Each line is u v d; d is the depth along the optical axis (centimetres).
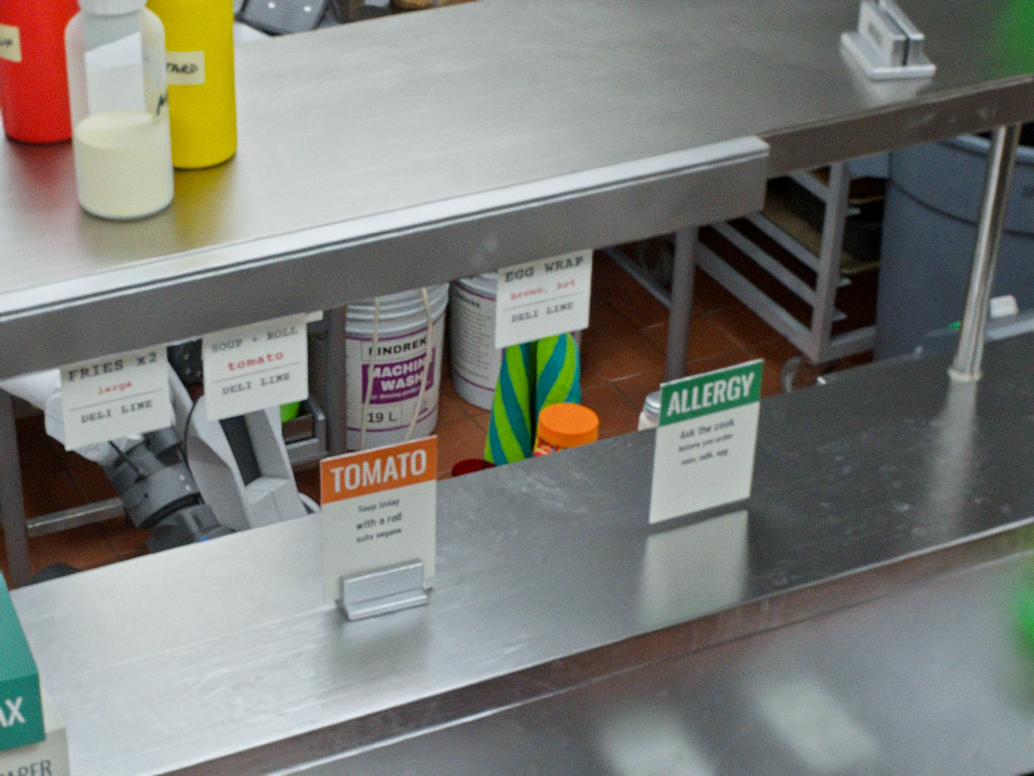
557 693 190.5
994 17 179.8
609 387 460.3
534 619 192.6
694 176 159.7
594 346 474.1
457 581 197.4
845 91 168.3
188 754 178.5
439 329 433.4
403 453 188.3
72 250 149.0
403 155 160.3
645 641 191.5
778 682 201.3
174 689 185.4
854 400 221.5
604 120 164.7
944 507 205.7
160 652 189.6
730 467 203.4
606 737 195.8
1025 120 172.6
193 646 190.2
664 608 193.6
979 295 219.4
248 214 153.0
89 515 393.2
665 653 193.2
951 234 378.3
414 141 162.2
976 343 222.4
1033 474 210.0
